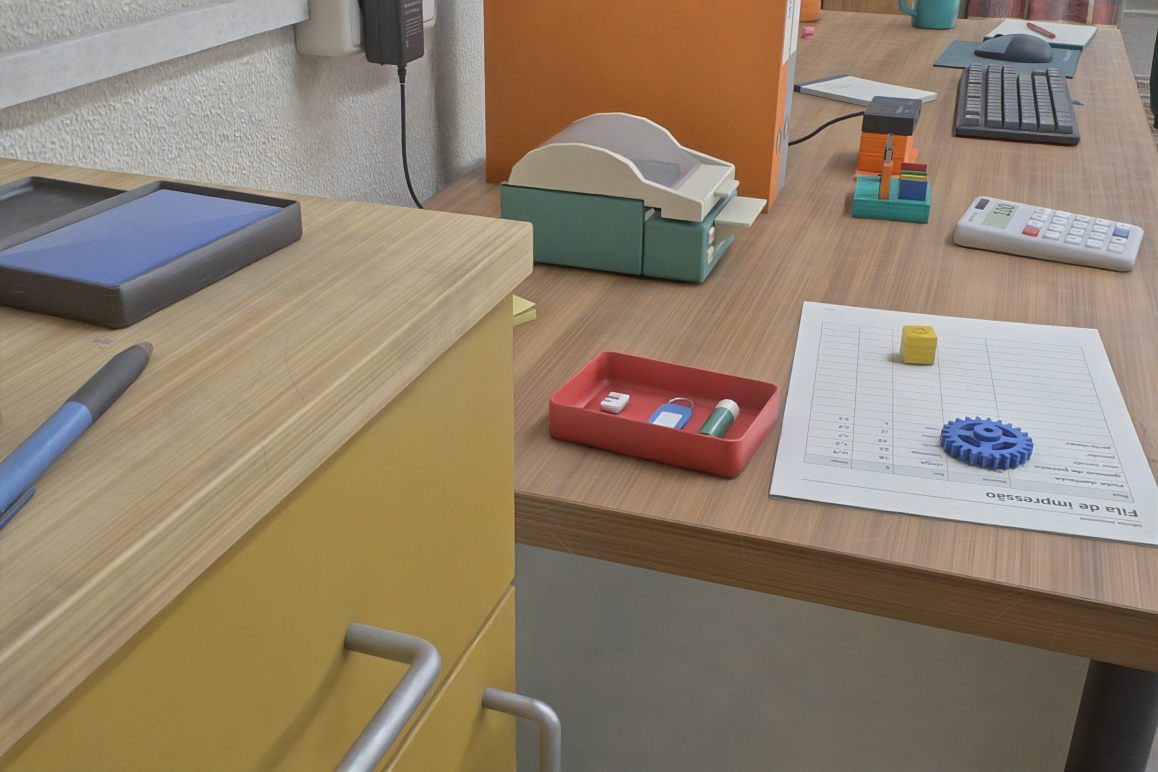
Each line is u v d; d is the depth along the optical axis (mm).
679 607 823
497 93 1185
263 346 413
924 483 698
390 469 453
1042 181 1262
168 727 341
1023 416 777
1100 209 1178
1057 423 769
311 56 999
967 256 1051
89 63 736
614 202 967
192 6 845
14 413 366
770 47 1088
